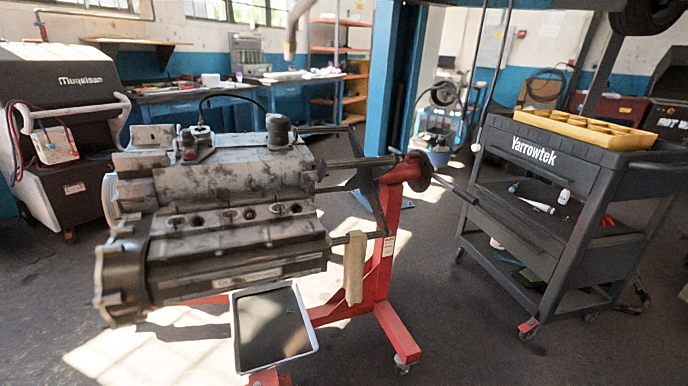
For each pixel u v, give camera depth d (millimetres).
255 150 920
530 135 1409
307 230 755
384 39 2169
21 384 1208
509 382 1329
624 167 1084
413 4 2107
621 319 1691
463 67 7986
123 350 1361
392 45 2144
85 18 2284
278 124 907
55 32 2166
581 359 1451
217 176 822
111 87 1906
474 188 1808
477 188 1782
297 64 4407
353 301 1104
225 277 665
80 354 1333
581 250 1239
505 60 4952
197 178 805
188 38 2976
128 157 731
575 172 1219
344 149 4140
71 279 1726
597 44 4436
